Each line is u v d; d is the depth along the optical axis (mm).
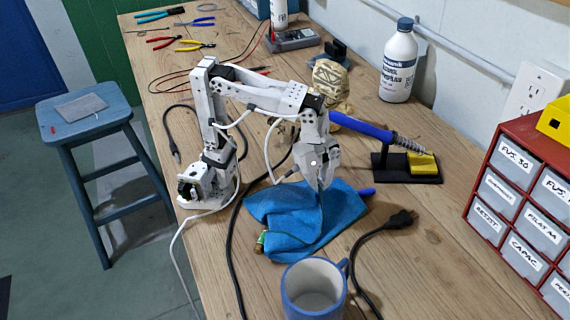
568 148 479
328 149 587
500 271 574
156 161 2161
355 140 816
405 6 896
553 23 598
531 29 633
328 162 614
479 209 605
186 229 658
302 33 1149
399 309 538
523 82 632
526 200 520
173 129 871
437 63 857
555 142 488
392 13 922
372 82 985
